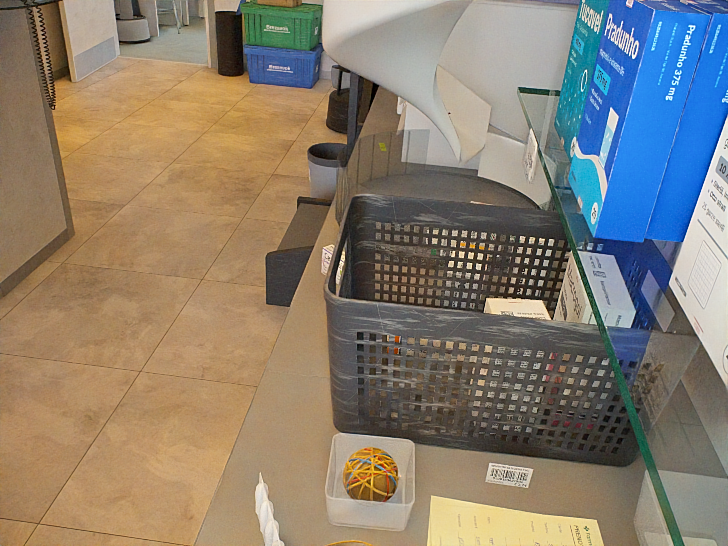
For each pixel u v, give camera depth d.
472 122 1.162
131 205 3.168
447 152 1.294
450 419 0.660
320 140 4.199
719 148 0.312
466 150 1.119
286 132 4.293
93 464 1.750
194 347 2.224
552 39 1.165
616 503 0.583
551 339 0.540
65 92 4.748
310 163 3.132
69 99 4.605
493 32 1.170
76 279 2.549
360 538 0.533
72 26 4.840
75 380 2.037
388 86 1.027
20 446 1.787
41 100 2.507
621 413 0.580
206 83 5.231
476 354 0.557
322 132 4.344
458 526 0.548
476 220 0.736
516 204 1.126
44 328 2.260
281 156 3.895
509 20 1.157
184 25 7.340
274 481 0.579
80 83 4.983
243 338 2.287
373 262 0.771
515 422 0.599
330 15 0.843
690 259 0.331
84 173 3.470
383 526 0.545
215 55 5.629
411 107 1.256
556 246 0.742
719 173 0.309
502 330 0.539
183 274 2.636
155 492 1.683
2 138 2.302
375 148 1.375
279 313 2.438
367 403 0.603
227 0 5.398
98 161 3.630
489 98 1.230
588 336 0.534
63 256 2.697
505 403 0.587
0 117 2.278
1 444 1.789
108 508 1.631
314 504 0.560
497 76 1.208
